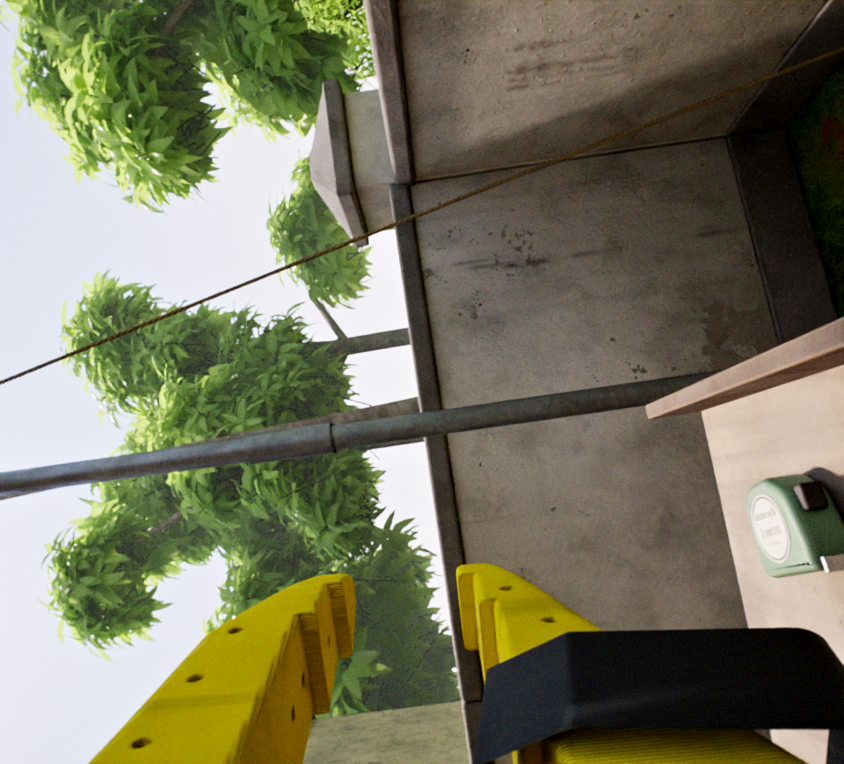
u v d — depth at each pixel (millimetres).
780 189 1602
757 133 1633
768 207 1595
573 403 981
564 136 1552
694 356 1544
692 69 1350
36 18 11660
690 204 1616
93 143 12908
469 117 1418
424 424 987
